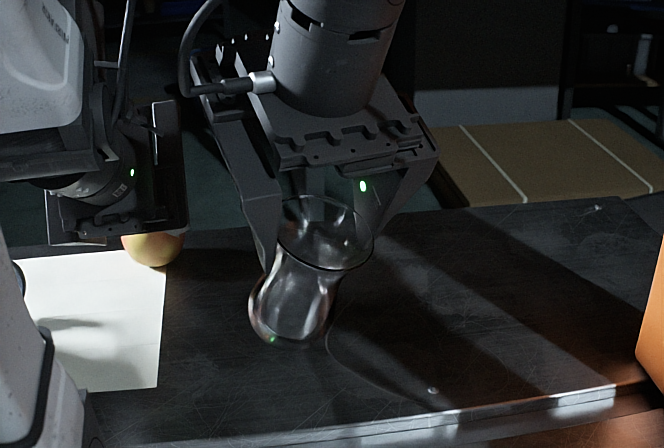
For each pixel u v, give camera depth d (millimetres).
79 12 410
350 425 484
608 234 704
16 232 2297
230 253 685
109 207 510
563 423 492
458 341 561
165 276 651
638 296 607
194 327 583
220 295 623
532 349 549
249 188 349
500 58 2812
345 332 574
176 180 531
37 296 623
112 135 376
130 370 534
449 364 536
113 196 489
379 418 488
